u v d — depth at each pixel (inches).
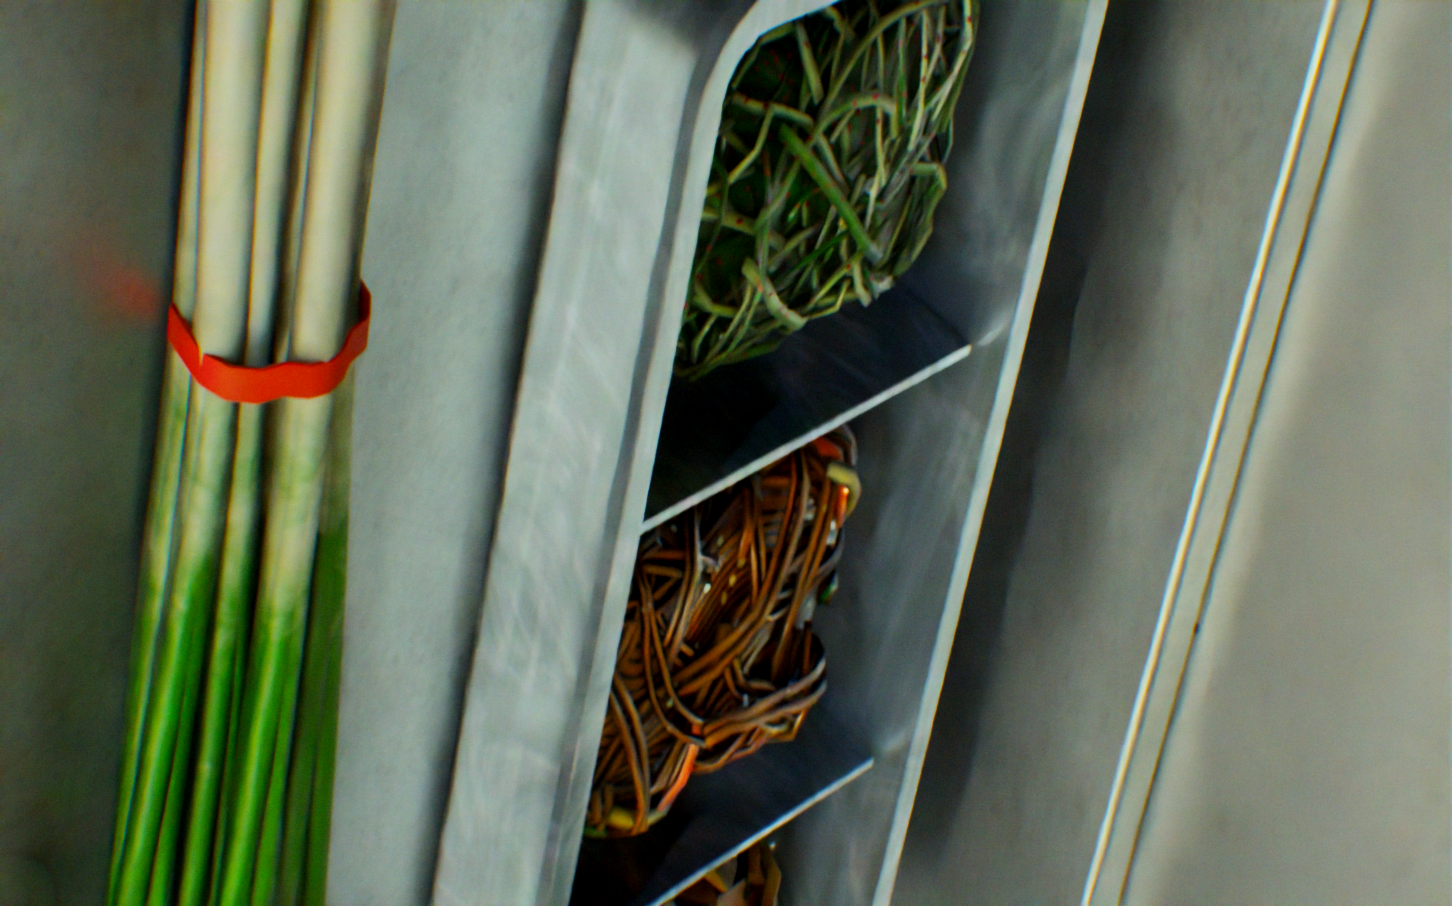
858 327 33.58
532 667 31.36
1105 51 34.59
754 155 30.00
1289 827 36.14
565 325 30.10
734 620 33.02
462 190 29.21
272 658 27.94
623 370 29.66
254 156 25.81
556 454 30.53
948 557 34.82
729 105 29.79
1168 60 34.11
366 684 31.16
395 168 28.40
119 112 25.68
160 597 27.82
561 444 30.45
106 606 27.94
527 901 32.08
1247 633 35.94
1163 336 34.89
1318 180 34.01
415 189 28.72
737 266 30.67
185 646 27.63
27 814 28.29
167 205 26.50
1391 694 34.91
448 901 32.97
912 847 38.81
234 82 25.32
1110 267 35.15
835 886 36.91
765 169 30.16
